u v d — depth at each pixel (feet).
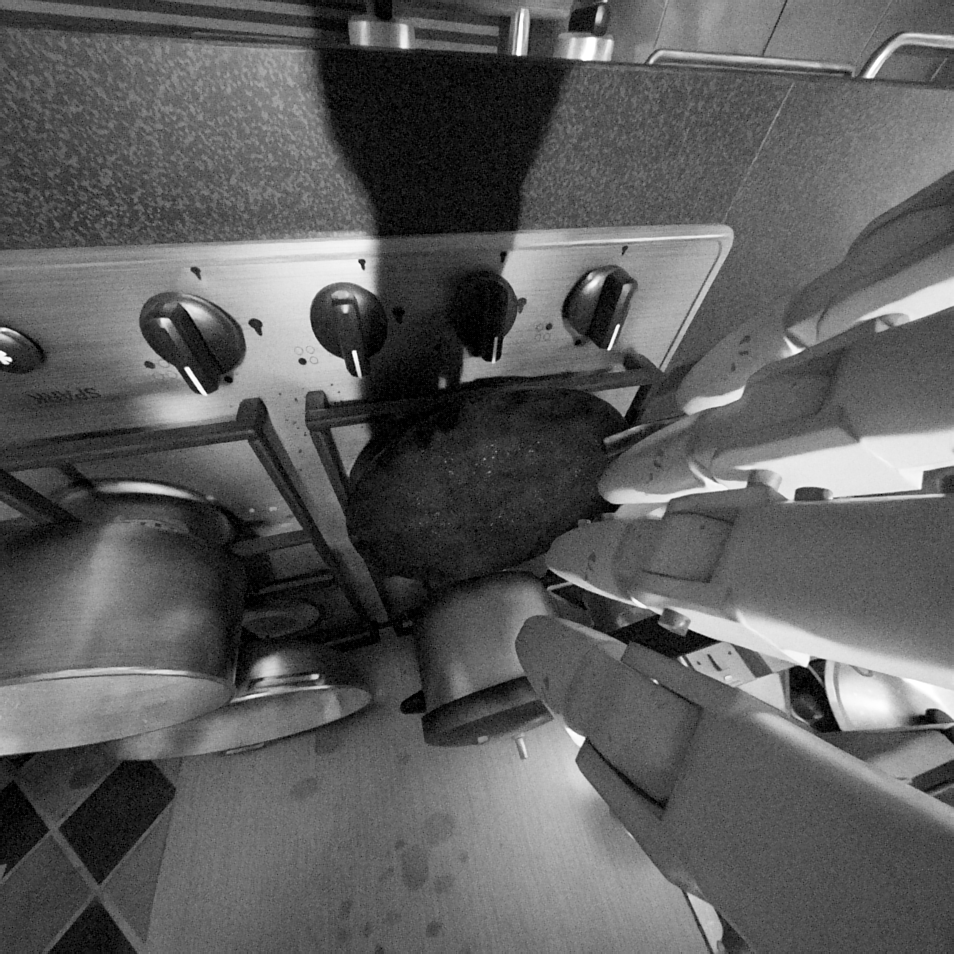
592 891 1.310
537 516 1.039
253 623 1.360
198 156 0.436
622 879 1.333
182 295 0.496
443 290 0.616
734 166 0.601
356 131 0.454
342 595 1.436
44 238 0.456
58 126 0.392
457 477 0.797
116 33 0.361
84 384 0.583
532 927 1.250
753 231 0.700
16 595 0.524
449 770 1.527
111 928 1.225
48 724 0.714
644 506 1.490
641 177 0.577
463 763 1.544
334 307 0.499
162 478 0.767
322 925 1.238
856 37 2.735
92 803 1.430
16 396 0.571
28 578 0.542
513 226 0.584
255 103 0.415
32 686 0.720
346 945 1.211
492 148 0.501
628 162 0.557
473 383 0.786
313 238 0.528
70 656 0.499
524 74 0.454
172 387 0.624
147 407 0.640
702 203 0.634
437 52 0.426
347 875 1.317
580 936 1.240
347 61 0.409
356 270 0.558
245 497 0.875
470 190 0.532
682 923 1.267
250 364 0.628
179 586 0.647
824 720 1.701
